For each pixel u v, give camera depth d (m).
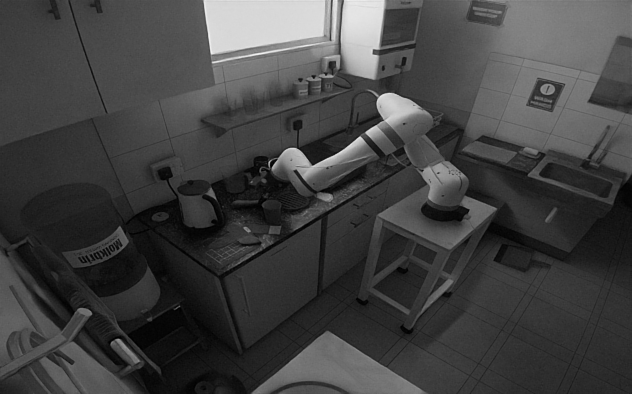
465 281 2.260
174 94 1.022
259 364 1.775
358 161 1.228
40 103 0.777
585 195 1.706
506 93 2.034
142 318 1.380
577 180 1.951
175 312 1.657
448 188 1.407
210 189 1.341
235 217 1.505
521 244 2.561
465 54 2.054
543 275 2.301
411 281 2.258
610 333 1.900
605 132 1.631
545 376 1.700
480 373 1.731
